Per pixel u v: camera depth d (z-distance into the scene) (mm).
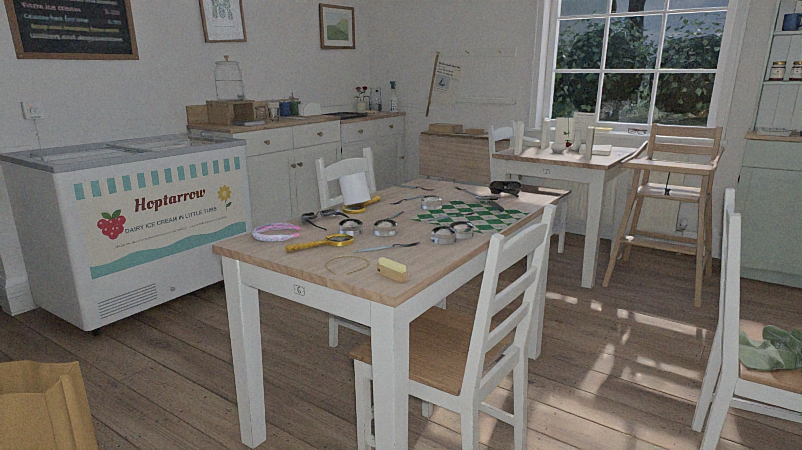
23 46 2677
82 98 2945
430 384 1451
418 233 1746
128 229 2608
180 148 2774
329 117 3938
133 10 3090
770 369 1493
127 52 3090
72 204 2380
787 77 3186
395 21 4633
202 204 2927
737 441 1892
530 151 3342
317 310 2877
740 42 3259
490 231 1760
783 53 3169
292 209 3778
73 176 2364
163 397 2140
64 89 2866
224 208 3051
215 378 2263
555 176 3097
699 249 2881
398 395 1399
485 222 1859
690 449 1851
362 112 4672
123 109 3136
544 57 4035
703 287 3166
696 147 3108
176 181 2775
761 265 3198
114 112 3097
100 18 2944
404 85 4743
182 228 2850
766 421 1997
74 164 2359
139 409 2067
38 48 2730
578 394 2150
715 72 3496
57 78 2831
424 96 4652
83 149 2866
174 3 3282
